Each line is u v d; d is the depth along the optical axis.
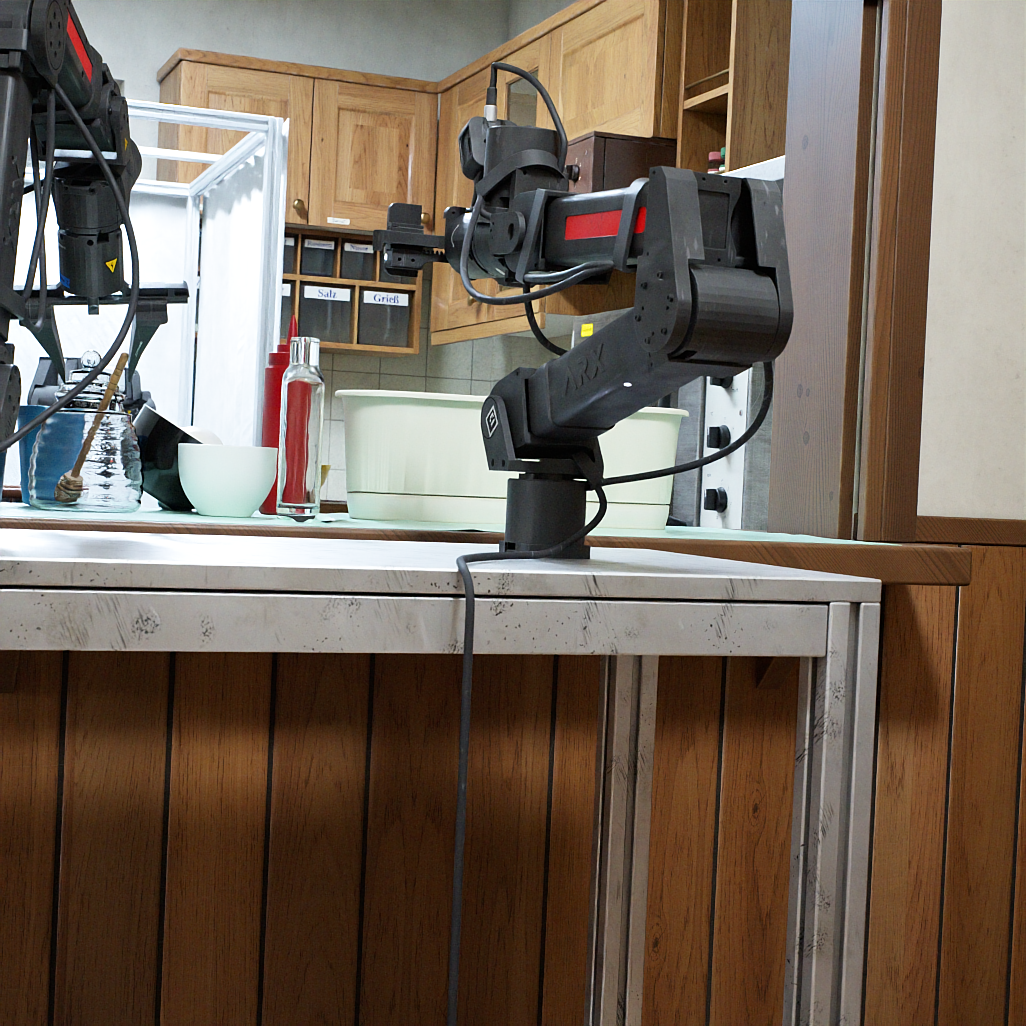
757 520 2.775
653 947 1.815
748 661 1.847
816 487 1.934
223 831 1.639
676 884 1.823
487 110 1.432
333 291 5.068
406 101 5.045
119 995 1.607
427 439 1.770
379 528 1.548
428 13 5.418
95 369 1.215
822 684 1.186
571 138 4.171
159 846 1.617
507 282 1.503
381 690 1.693
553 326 4.708
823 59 1.953
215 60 4.819
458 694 1.724
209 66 4.826
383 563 1.108
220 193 4.199
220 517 1.642
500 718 1.742
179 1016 1.629
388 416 1.759
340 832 1.682
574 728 1.773
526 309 1.291
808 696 1.204
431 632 1.084
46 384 3.537
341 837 1.683
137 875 1.610
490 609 1.097
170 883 1.622
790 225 2.006
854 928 1.193
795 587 1.169
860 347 1.895
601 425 1.263
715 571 1.201
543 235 1.293
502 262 1.364
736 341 1.082
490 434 1.315
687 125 3.774
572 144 3.821
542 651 1.110
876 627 1.192
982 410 1.957
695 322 1.066
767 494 2.780
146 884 1.613
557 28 4.275
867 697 1.191
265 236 3.517
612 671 1.525
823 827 1.183
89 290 1.546
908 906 1.934
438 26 5.432
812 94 1.972
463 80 4.887
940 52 1.920
